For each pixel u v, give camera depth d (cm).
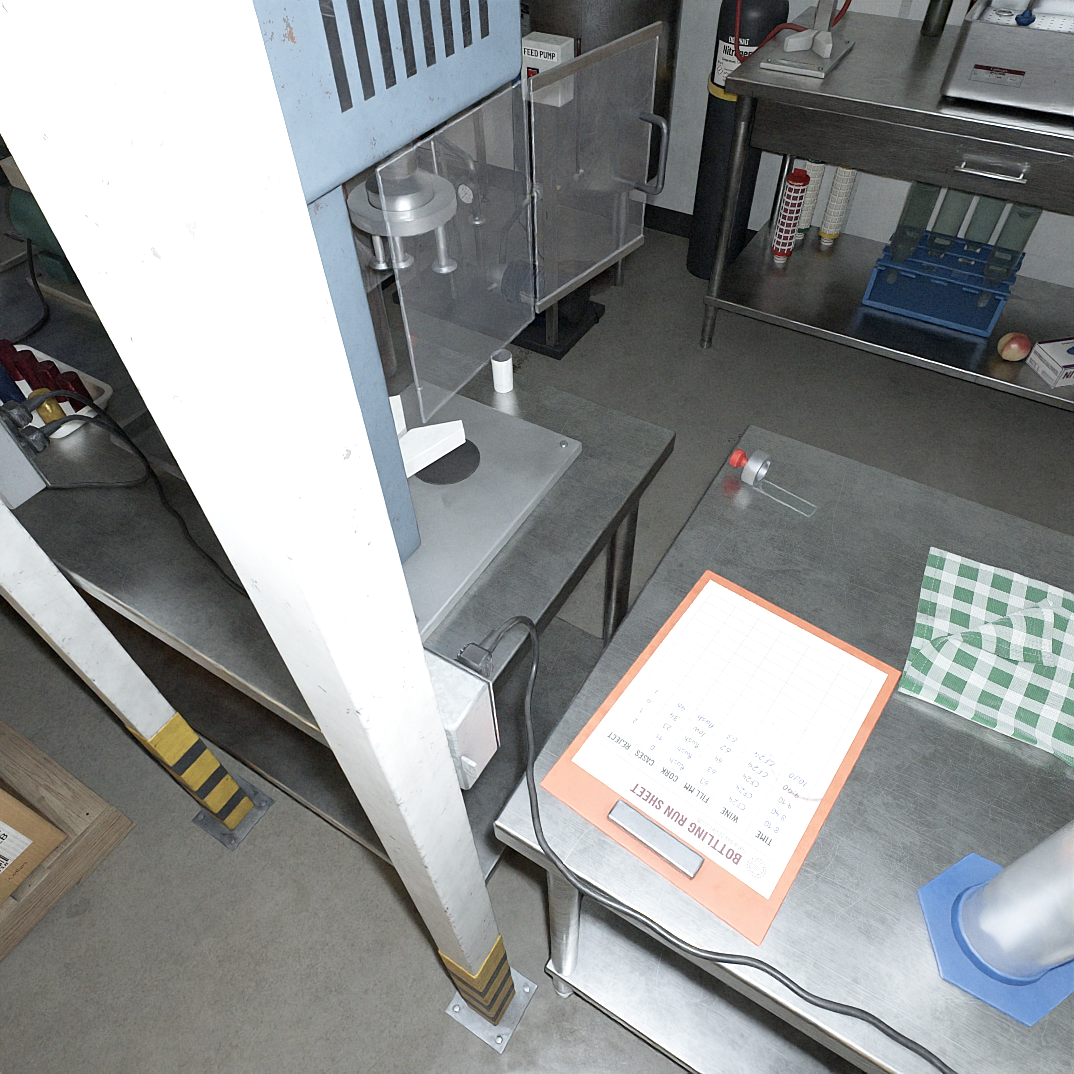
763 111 196.7
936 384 241.8
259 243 24.9
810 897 64.4
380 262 83.6
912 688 75.5
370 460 34.9
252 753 144.8
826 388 242.0
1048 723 73.9
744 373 248.2
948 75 175.5
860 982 60.3
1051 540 89.1
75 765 165.4
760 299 240.6
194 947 141.2
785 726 74.2
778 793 69.9
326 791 139.5
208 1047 130.9
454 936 84.6
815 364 250.2
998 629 78.9
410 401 115.3
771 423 231.9
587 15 213.2
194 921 144.2
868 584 85.7
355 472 34.3
